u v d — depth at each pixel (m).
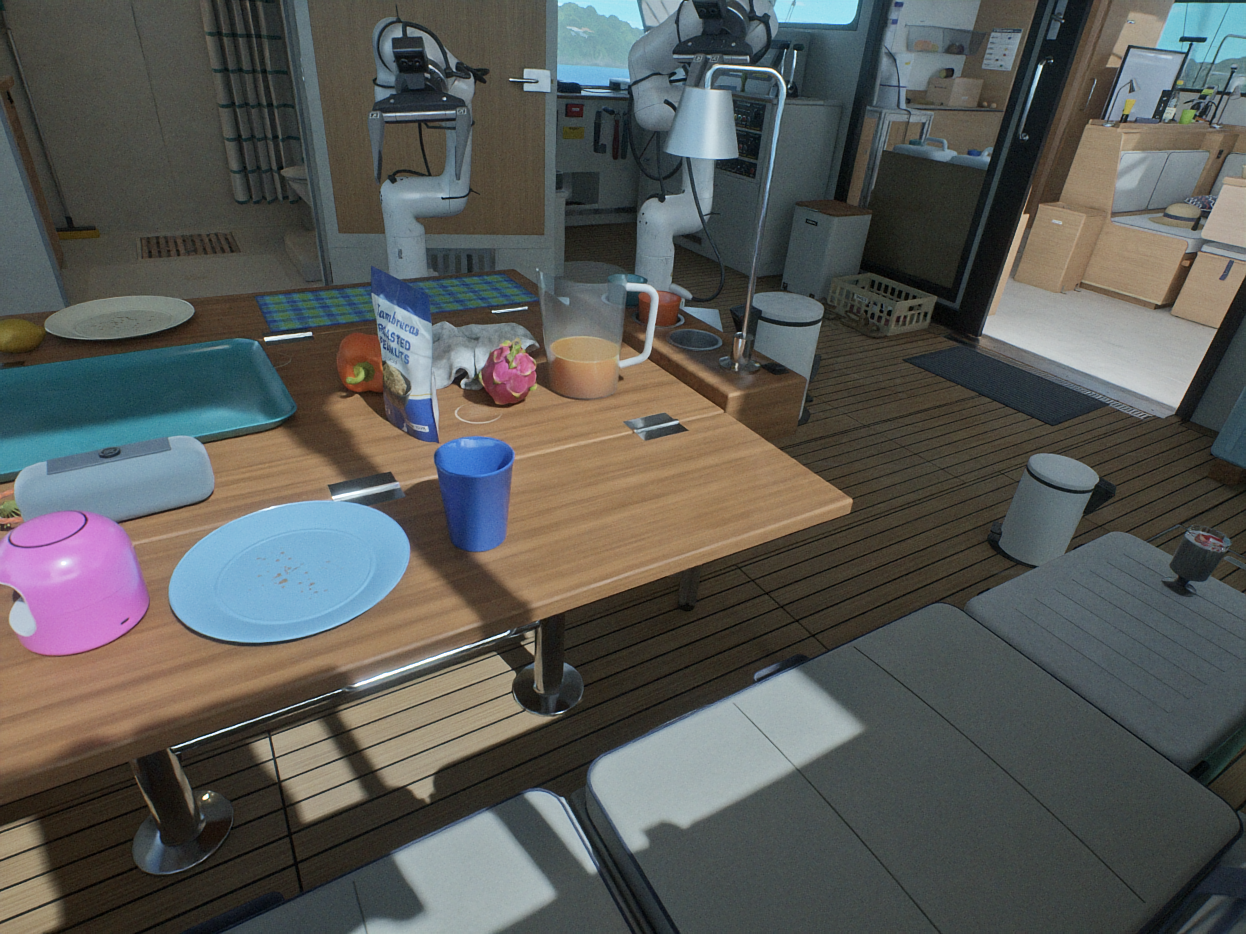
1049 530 1.926
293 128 3.959
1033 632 1.227
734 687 1.549
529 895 0.695
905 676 0.971
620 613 1.724
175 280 3.579
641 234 1.457
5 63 3.665
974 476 2.411
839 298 3.788
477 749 1.374
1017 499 1.981
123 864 1.148
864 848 0.752
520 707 1.466
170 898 1.109
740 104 4.020
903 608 1.808
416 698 1.468
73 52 3.775
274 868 1.158
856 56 3.904
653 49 1.298
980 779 0.834
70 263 3.705
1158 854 0.778
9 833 1.179
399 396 0.876
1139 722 1.071
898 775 0.832
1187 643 1.226
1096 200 4.388
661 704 1.496
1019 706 0.938
